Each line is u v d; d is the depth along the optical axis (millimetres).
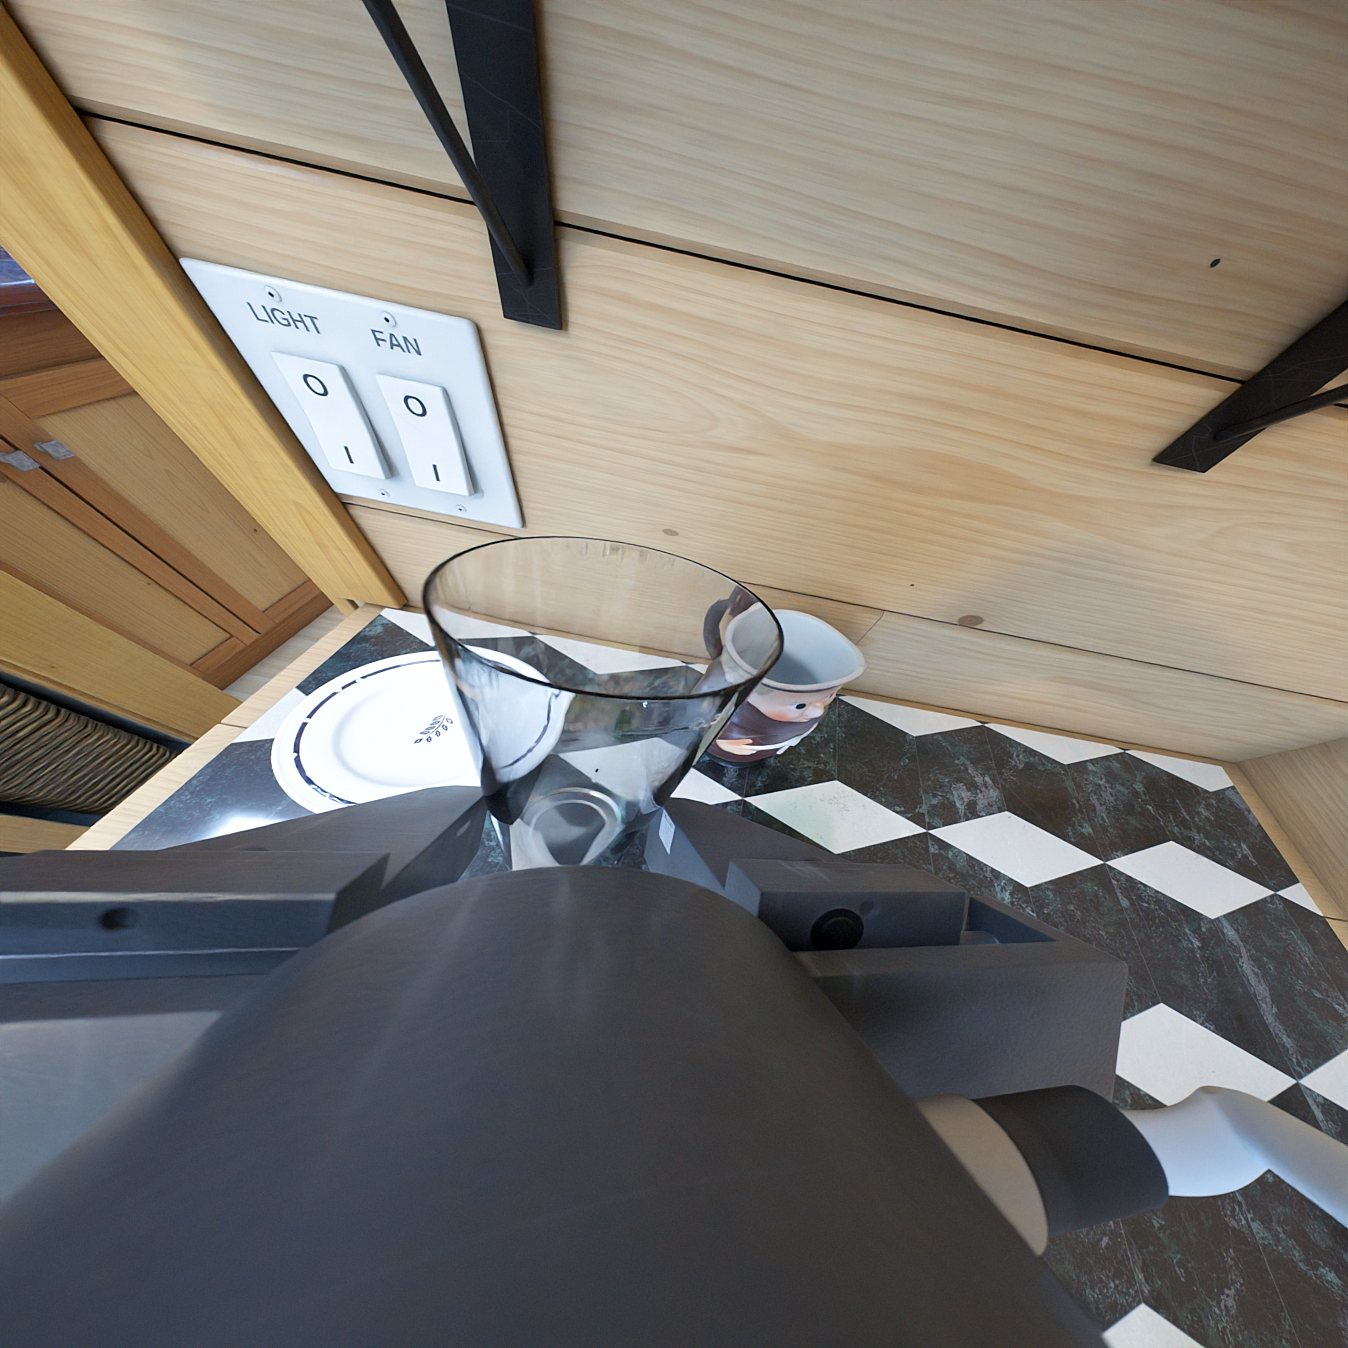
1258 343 149
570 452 223
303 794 243
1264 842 346
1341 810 336
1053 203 128
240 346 194
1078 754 376
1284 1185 211
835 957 52
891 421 187
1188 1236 194
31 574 784
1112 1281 182
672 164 132
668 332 170
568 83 122
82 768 870
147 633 975
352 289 173
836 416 189
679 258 152
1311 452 175
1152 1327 176
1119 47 105
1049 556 236
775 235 142
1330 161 115
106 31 125
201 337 187
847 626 313
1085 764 370
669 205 140
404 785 259
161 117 139
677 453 215
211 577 1056
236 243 165
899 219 135
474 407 203
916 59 111
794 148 126
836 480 215
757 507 236
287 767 251
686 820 111
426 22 116
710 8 109
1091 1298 178
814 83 116
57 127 137
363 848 71
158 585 967
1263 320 143
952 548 241
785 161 128
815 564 266
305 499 264
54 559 805
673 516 249
